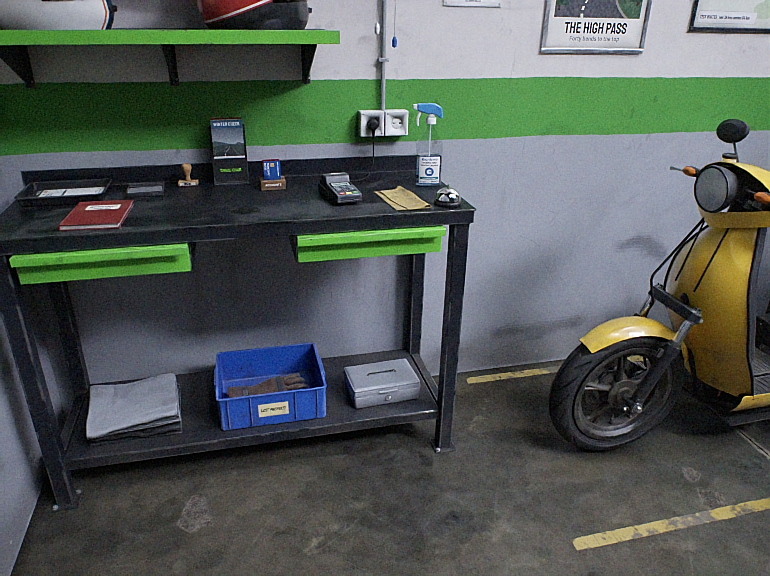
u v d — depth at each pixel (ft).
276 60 6.323
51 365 7.153
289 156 6.784
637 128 7.692
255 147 6.652
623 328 6.370
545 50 6.940
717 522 6.172
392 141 6.995
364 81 6.631
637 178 8.011
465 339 8.455
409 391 7.034
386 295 7.849
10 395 5.865
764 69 7.771
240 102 6.414
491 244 7.902
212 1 5.204
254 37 5.243
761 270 9.264
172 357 7.491
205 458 6.944
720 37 7.429
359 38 6.428
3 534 5.405
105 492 6.426
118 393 6.720
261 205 5.854
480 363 8.702
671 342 6.325
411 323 7.876
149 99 6.188
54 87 5.932
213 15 5.277
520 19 6.749
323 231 5.594
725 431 7.530
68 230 5.133
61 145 6.170
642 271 8.702
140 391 6.790
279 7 5.323
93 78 5.982
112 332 7.163
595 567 5.655
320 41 5.386
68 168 6.280
